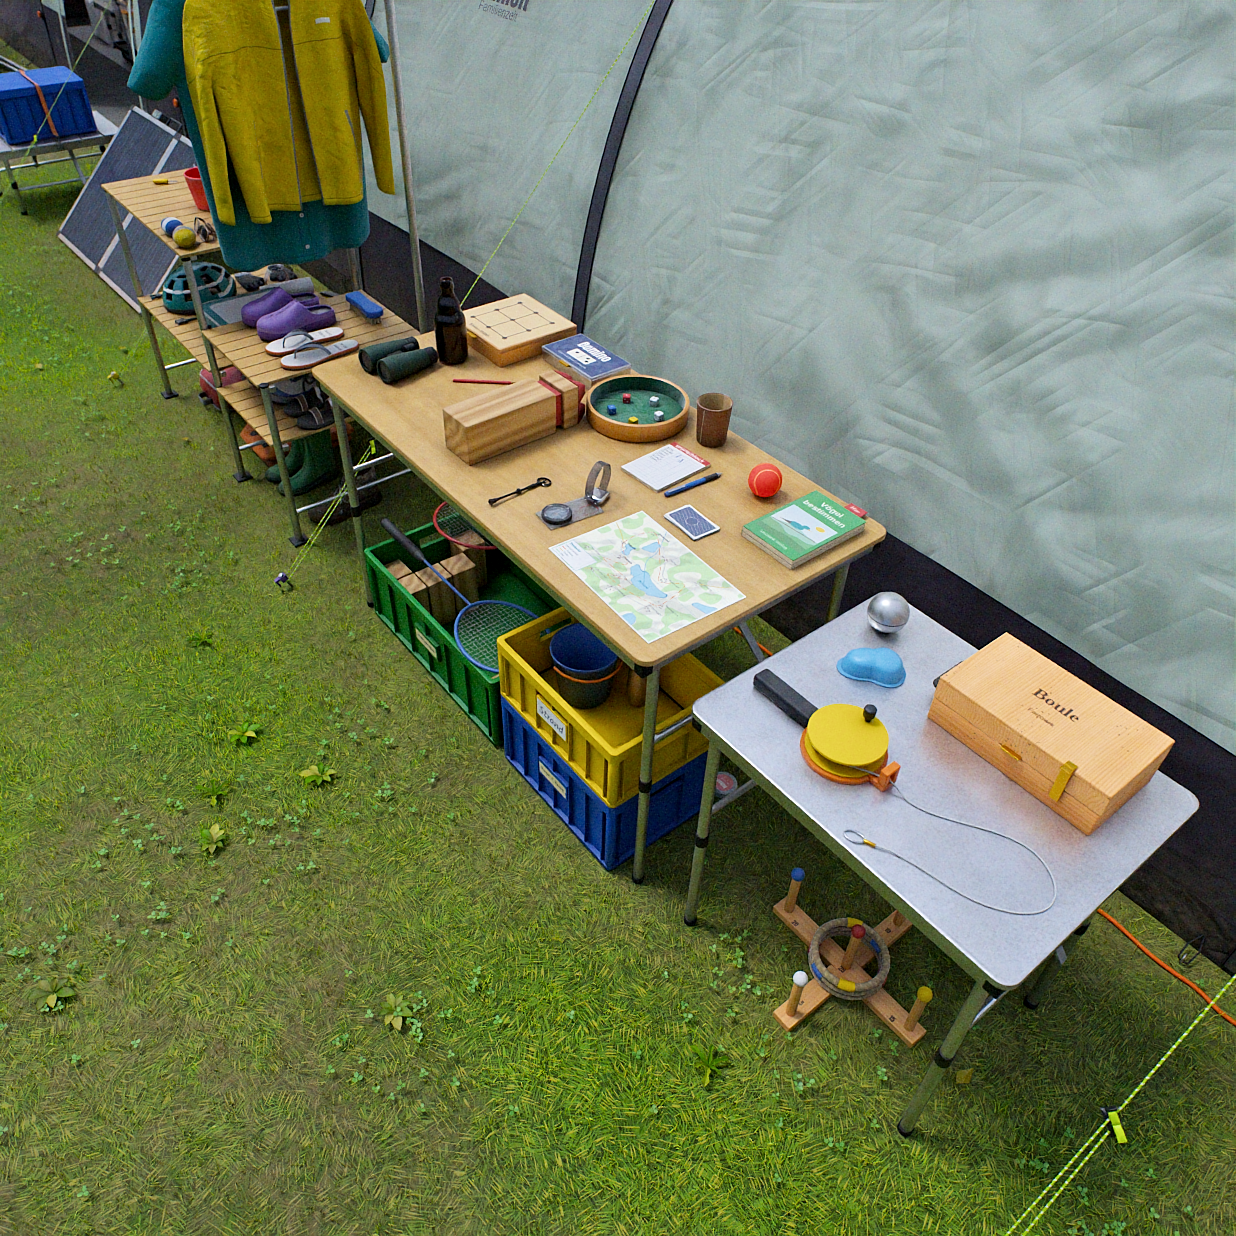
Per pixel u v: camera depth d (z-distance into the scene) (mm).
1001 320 1965
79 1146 1660
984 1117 1740
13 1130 1676
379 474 3168
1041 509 1973
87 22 7707
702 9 2423
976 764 1535
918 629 1766
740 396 2509
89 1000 1849
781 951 1967
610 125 2641
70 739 2318
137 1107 1710
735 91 2359
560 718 1963
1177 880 1968
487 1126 1704
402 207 3507
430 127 3278
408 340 2277
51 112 4594
